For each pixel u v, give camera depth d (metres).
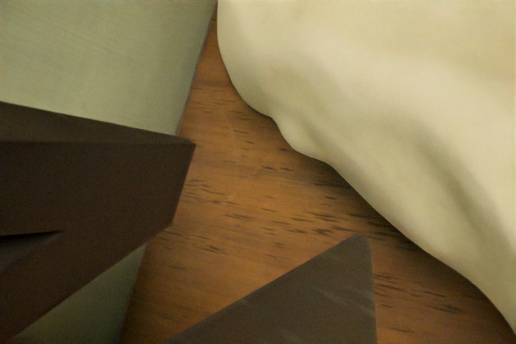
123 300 0.268
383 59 0.163
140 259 0.264
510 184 0.139
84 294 0.261
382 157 0.165
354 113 0.168
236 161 0.250
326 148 0.184
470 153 0.145
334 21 0.173
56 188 0.109
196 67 0.269
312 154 0.194
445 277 0.203
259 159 0.245
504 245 0.141
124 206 0.119
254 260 0.237
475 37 0.156
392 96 0.159
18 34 0.242
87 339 0.262
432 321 0.202
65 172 0.109
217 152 0.255
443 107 0.150
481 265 0.151
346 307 0.095
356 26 0.170
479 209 0.145
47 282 0.115
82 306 0.260
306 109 0.184
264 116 0.247
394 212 0.168
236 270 0.240
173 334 0.248
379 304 0.212
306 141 0.192
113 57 0.259
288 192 0.236
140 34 0.263
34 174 0.105
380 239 0.216
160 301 0.254
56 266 0.115
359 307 0.096
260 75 0.193
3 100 0.241
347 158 0.175
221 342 0.078
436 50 0.158
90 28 0.254
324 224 0.227
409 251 0.210
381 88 0.161
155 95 0.268
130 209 0.121
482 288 0.156
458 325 0.198
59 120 0.112
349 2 0.173
